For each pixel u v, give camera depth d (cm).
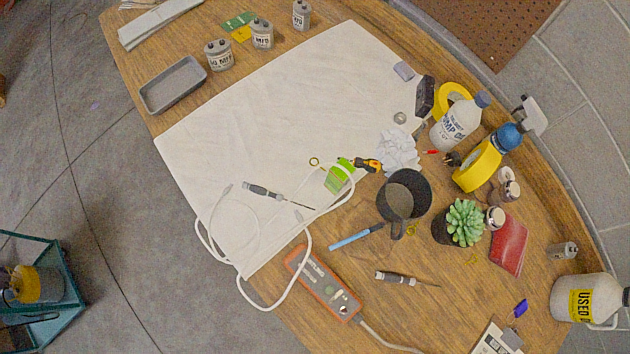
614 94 29.1
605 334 49.6
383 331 49.6
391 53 74.0
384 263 54.5
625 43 20.9
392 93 68.2
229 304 128.8
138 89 65.2
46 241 105.9
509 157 65.4
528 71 47.8
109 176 146.0
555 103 45.6
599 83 31.7
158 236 137.2
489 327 49.5
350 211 57.8
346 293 48.7
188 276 131.7
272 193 56.4
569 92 40.3
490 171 49.5
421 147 64.1
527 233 57.8
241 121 63.1
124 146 153.4
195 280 131.4
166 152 59.1
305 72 69.1
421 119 66.7
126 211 140.0
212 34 73.0
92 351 107.3
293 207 57.2
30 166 142.0
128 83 65.8
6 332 76.9
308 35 74.3
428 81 62.9
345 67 70.6
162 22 72.7
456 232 48.4
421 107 62.2
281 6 78.7
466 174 52.7
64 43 187.9
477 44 54.1
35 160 144.1
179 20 75.2
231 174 58.7
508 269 54.1
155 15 73.3
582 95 37.4
